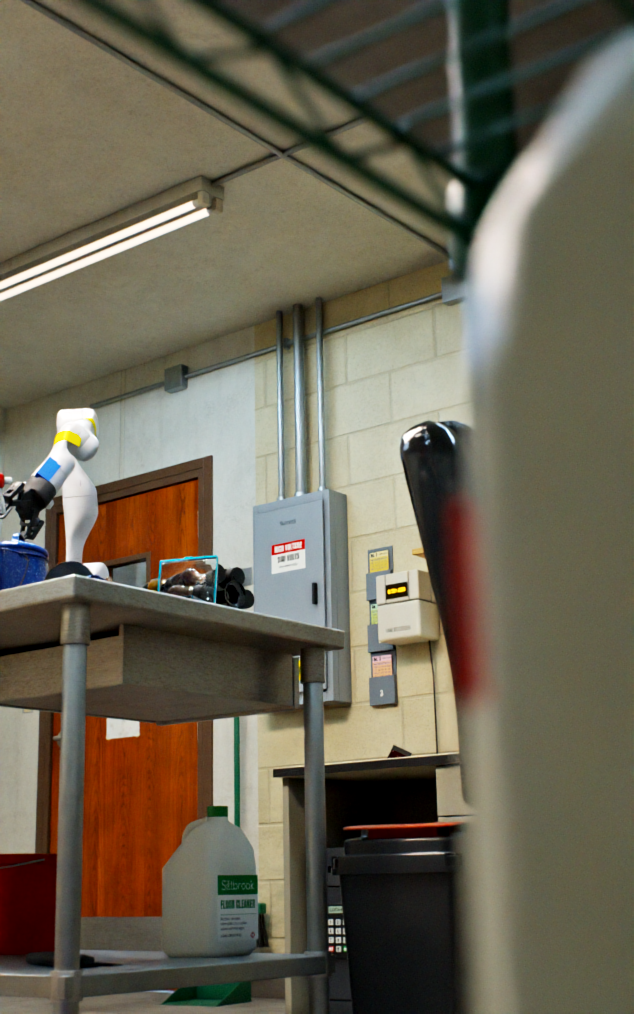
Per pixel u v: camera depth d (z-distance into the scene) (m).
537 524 0.236
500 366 0.249
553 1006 0.218
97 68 3.887
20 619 2.515
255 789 5.225
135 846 5.560
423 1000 2.683
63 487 3.766
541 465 0.237
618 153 0.245
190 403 5.838
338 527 5.137
